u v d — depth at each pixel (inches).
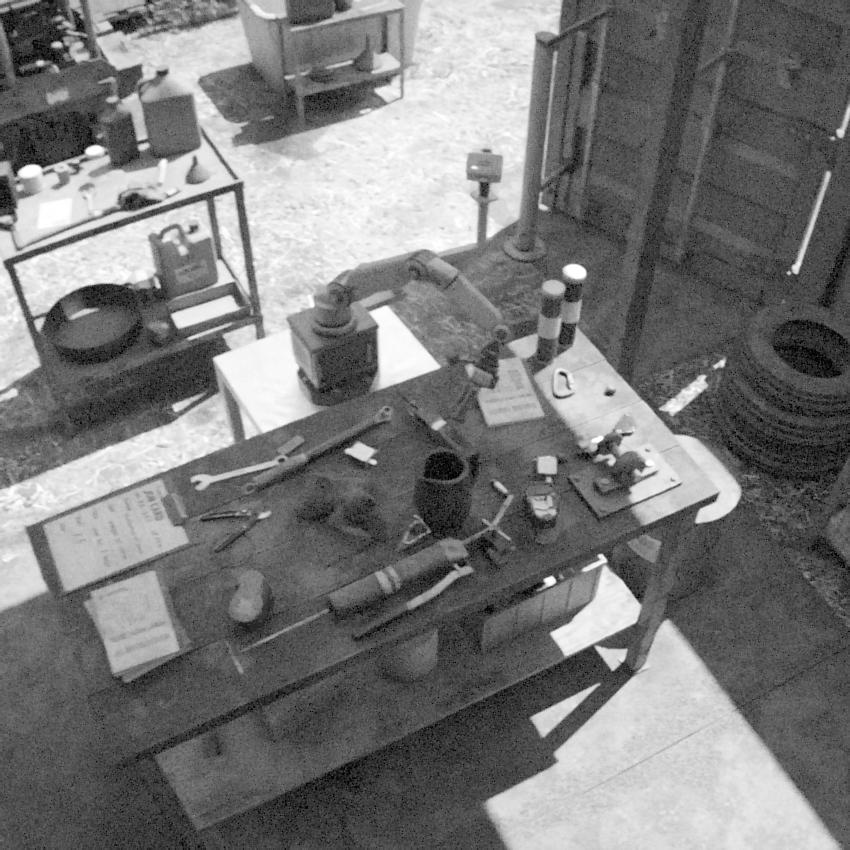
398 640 84.12
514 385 99.73
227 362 110.56
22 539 128.05
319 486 88.28
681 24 98.46
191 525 88.31
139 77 164.78
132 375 145.66
